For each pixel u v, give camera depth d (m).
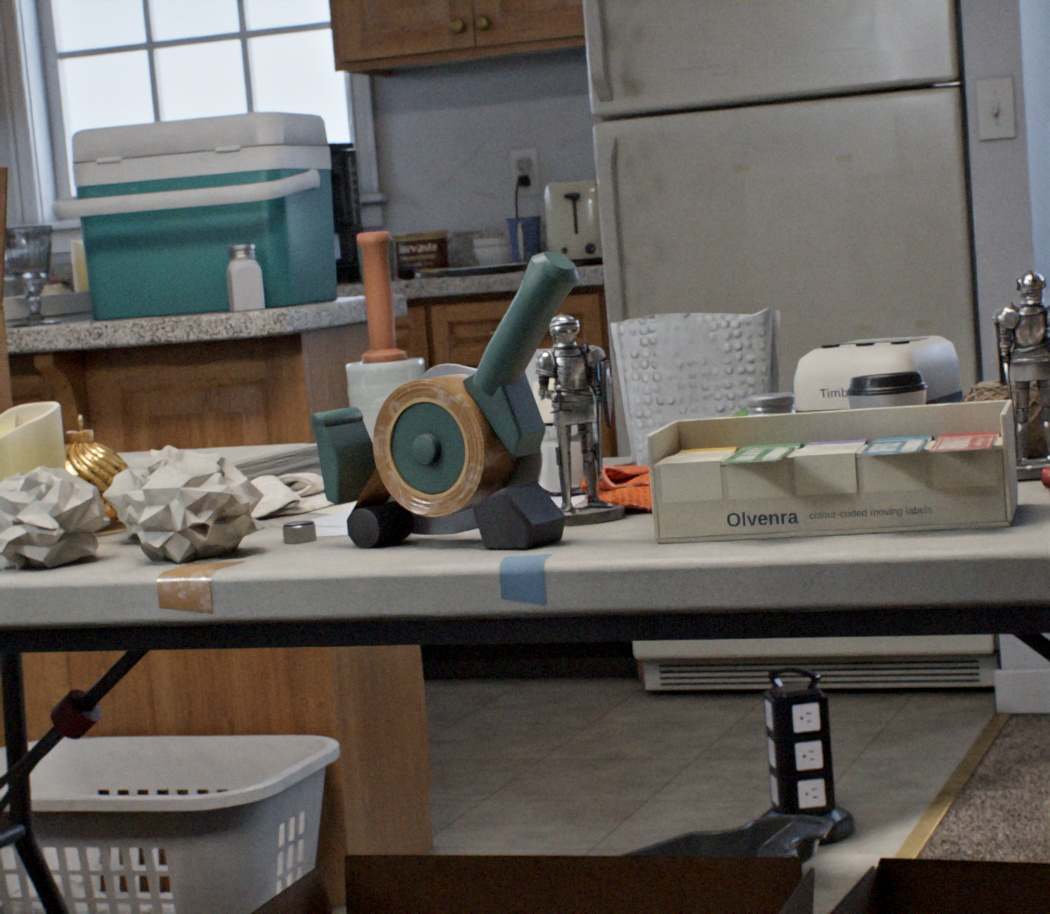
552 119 5.605
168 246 3.506
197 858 3.180
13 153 6.082
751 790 4.051
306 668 3.516
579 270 4.964
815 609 1.695
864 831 3.725
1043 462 2.029
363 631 1.885
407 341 5.149
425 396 1.869
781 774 3.688
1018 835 3.638
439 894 2.447
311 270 3.551
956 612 1.722
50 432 2.091
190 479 1.922
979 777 4.021
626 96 4.728
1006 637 4.482
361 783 3.585
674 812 3.942
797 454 1.783
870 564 1.674
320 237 3.589
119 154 3.508
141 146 3.497
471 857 2.436
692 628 1.791
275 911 2.350
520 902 2.420
